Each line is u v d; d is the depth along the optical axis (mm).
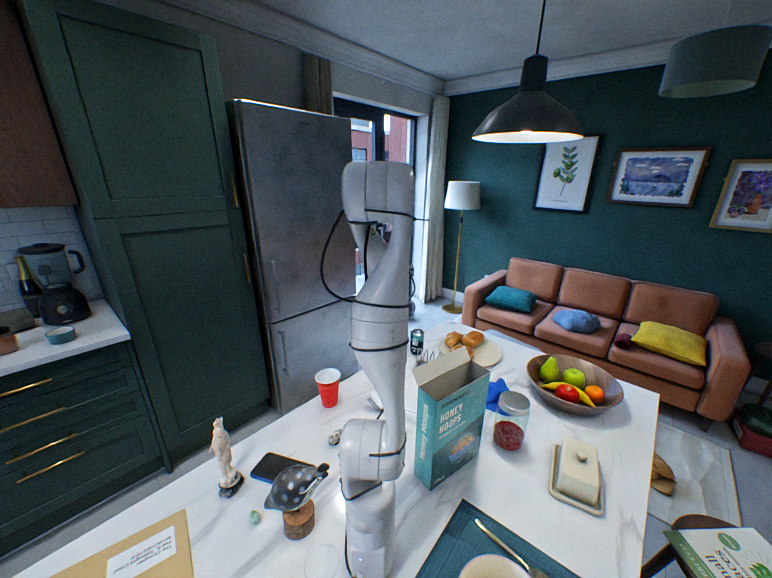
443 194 3883
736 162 2304
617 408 1047
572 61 2725
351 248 2256
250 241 1803
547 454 868
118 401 1505
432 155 3589
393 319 466
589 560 630
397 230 455
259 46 2105
